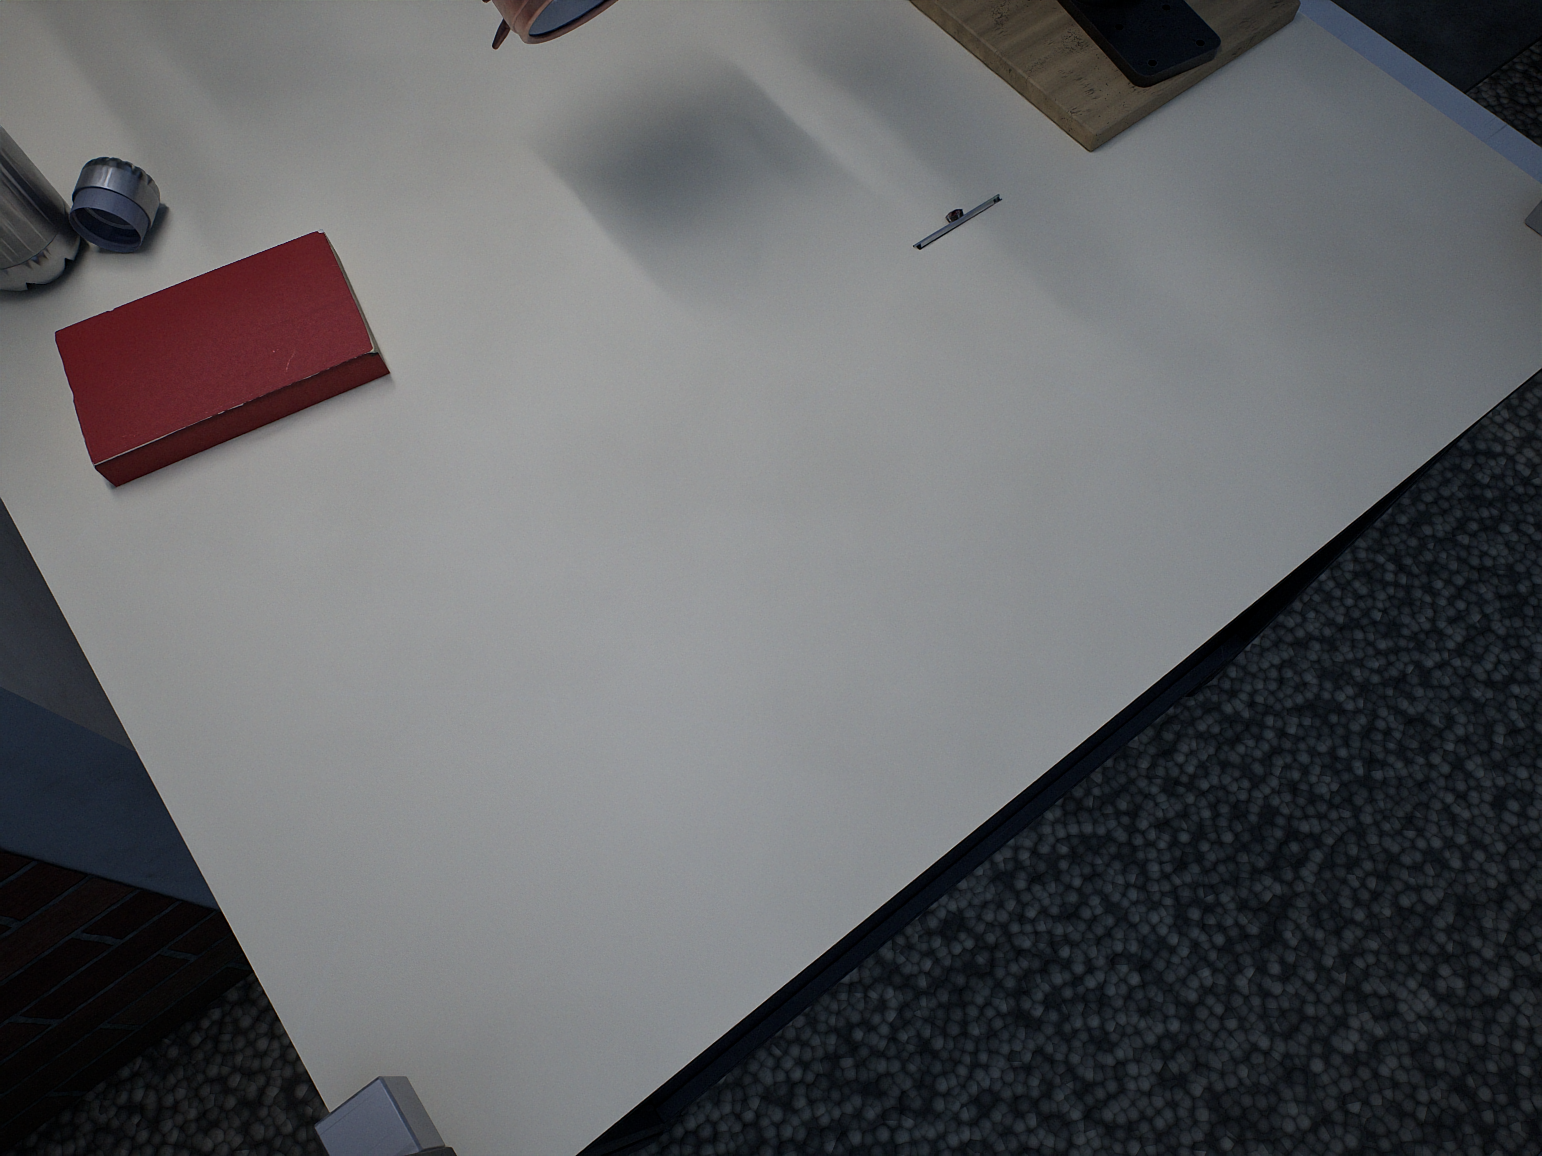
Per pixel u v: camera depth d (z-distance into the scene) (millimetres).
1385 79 789
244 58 825
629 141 782
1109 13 784
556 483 671
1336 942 1343
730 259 737
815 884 571
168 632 637
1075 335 706
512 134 788
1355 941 1343
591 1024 546
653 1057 539
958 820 582
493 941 563
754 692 614
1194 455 668
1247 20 791
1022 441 675
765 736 603
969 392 690
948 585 637
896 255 735
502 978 556
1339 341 699
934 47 812
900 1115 1278
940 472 668
